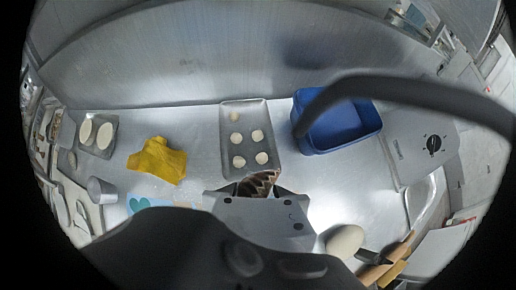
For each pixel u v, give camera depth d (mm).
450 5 90
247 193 126
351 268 112
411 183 214
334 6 220
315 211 231
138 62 209
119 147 224
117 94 251
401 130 291
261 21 218
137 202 162
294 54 292
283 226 57
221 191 110
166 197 199
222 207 71
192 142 293
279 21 224
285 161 302
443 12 165
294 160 305
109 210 104
